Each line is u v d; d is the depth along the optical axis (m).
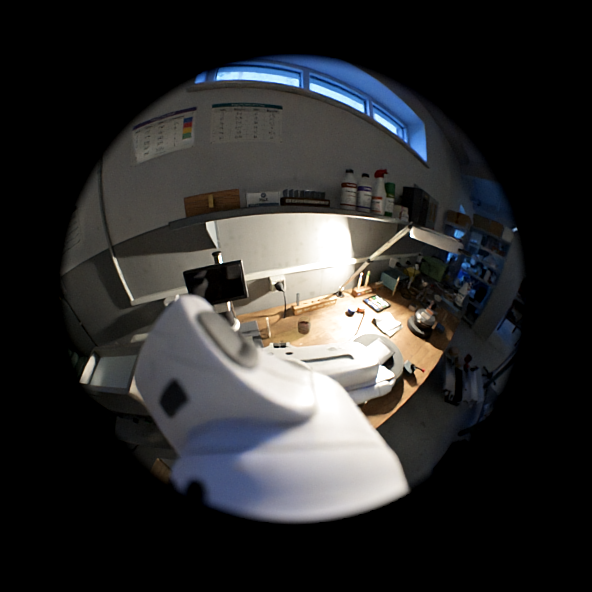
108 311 0.397
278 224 0.607
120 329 0.471
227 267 0.358
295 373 0.054
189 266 0.539
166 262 0.483
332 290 0.942
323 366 0.112
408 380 0.387
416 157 0.615
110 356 0.221
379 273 1.067
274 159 0.449
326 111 0.358
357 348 0.143
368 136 0.475
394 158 0.587
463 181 1.071
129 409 0.162
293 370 0.057
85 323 0.302
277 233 0.626
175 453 0.428
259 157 0.426
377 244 0.898
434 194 0.896
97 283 0.315
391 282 0.940
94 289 0.310
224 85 0.162
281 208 0.379
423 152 0.634
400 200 0.780
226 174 0.420
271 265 0.695
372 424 0.285
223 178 0.424
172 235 0.446
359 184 0.520
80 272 0.224
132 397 0.150
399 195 0.755
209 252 0.550
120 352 0.239
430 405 0.726
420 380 0.371
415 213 0.655
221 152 0.362
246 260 0.635
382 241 0.904
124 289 0.420
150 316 0.545
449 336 0.515
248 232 0.576
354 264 0.903
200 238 0.506
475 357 0.912
